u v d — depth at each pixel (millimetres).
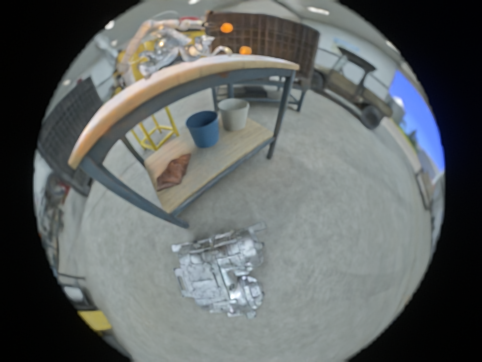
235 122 797
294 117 1539
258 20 439
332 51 3149
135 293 471
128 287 481
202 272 466
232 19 430
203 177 672
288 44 706
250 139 822
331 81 1823
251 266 517
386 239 611
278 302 545
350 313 306
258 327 435
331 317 364
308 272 641
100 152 154
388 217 742
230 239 574
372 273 473
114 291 391
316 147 1235
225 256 509
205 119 772
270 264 696
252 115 1504
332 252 692
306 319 422
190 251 538
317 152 1194
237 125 827
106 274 461
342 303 418
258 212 880
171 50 183
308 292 557
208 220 848
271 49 816
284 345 285
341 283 535
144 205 379
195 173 685
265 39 692
